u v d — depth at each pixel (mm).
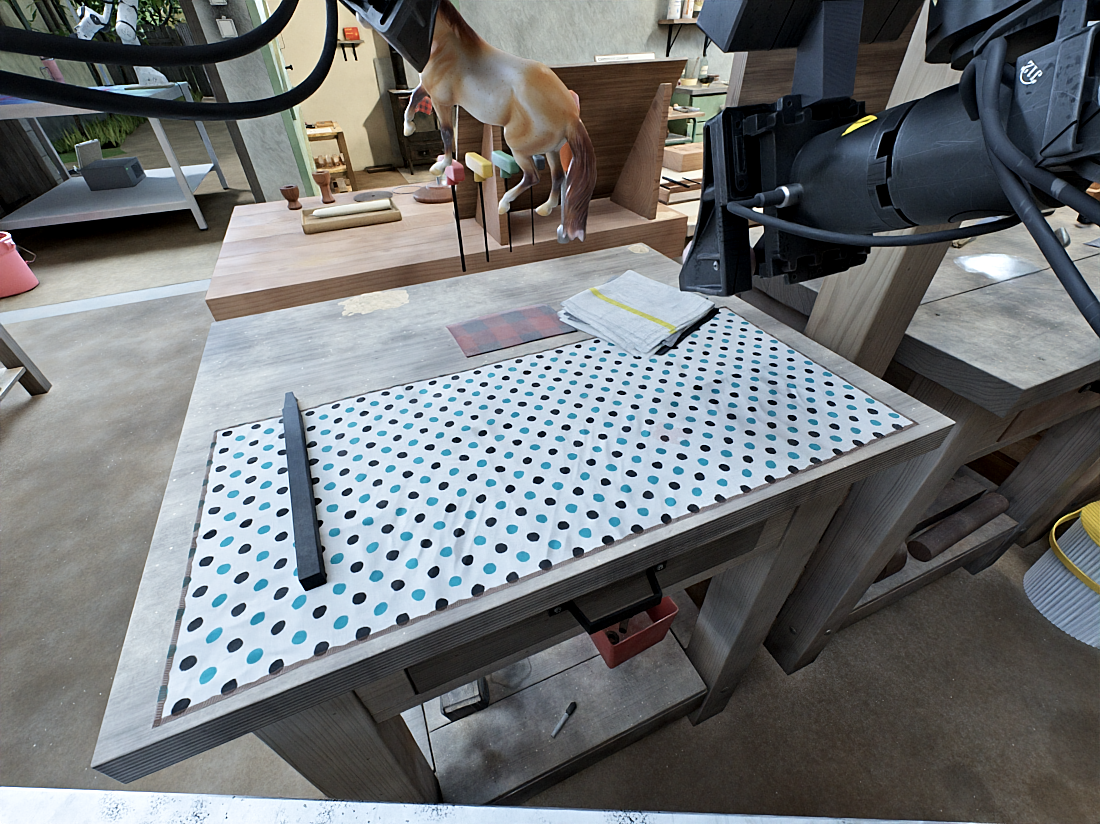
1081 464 1001
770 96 765
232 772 971
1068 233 865
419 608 344
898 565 942
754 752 972
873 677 1076
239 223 1092
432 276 897
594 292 702
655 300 685
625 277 734
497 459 462
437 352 623
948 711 1019
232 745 1008
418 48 328
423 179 4919
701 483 431
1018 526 1136
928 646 1126
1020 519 1129
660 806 909
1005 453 1308
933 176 199
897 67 826
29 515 1523
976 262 774
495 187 865
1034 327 610
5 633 1217
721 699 962
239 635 333
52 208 3552
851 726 1003
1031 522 1153
